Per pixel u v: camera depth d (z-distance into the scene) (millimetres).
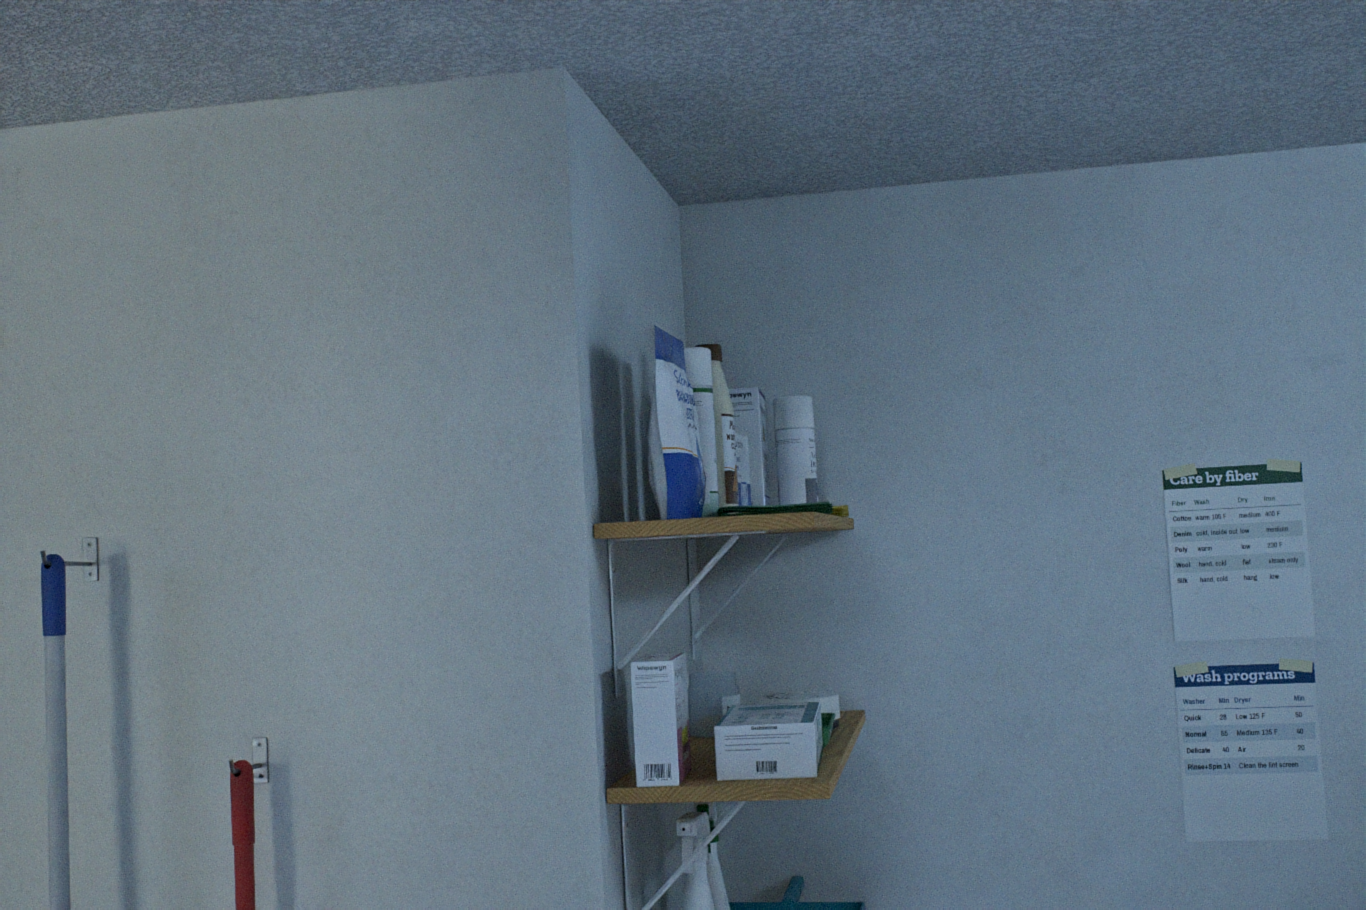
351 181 1883
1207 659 2426
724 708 2238
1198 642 2430
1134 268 2479
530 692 1808
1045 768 2461
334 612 1857
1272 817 2395
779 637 2548
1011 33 1805
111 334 1930
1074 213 2501
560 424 1819
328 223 1886
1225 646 2422
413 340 1858
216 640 1882
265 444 1885
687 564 2483
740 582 2565
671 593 2326
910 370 2534
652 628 1899
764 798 1781
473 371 1842
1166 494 2450
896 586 2519
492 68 1833
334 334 1876
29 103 1873
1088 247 2494
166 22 1624
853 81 1961
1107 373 2477
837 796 2517
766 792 1781
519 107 1850
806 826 2523
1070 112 2161
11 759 1922
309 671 1858
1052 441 2487
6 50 1683
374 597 1849
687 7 1661
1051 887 2449
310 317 1883
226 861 1864
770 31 1753
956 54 1873
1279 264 2439
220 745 1873
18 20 1596
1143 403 2465
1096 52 1894
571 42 1755
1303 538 2409
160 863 1879
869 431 2541
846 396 2551
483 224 1850
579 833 1788
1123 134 2298
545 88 1846
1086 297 2490
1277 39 1880
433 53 1768
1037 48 1866
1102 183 2495
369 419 1862
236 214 1908
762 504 2386
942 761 2490
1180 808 2421
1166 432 2456
